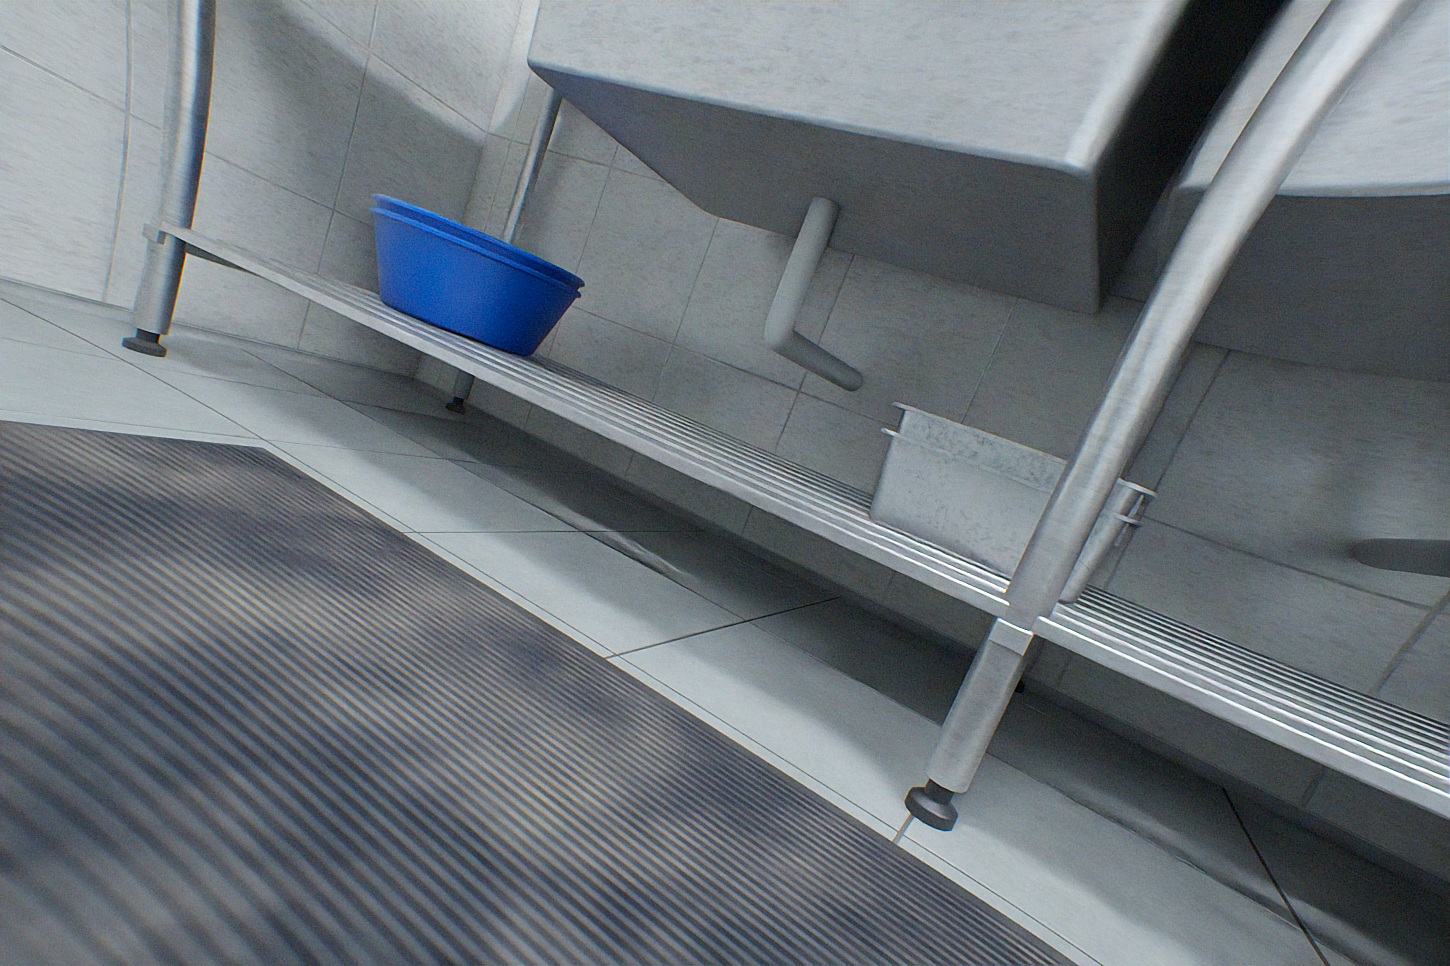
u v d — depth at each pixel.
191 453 0.824
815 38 0.763
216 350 1.408
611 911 0.396
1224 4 0.745
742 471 0.835
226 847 0.355
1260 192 0.553
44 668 0.437
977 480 0.768
